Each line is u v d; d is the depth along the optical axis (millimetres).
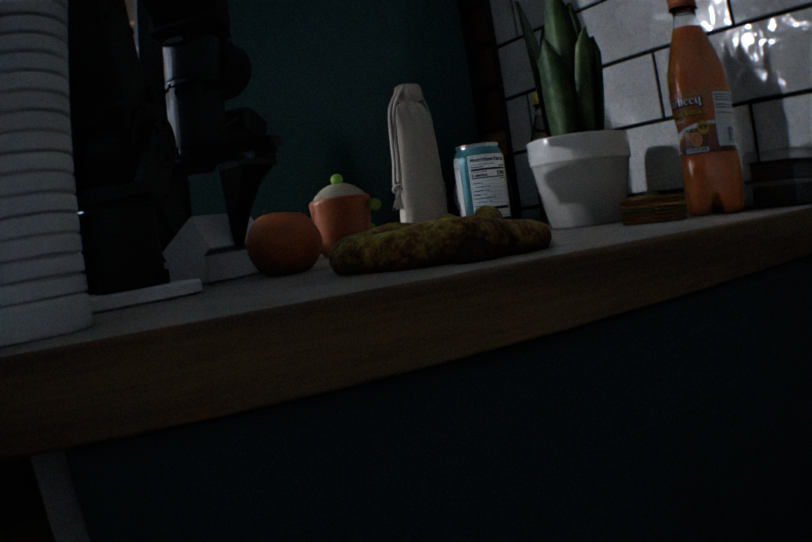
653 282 373
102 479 236
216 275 564
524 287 324
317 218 741
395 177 911
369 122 1102
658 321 391
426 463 310
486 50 1197
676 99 585
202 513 257
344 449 289
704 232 399
